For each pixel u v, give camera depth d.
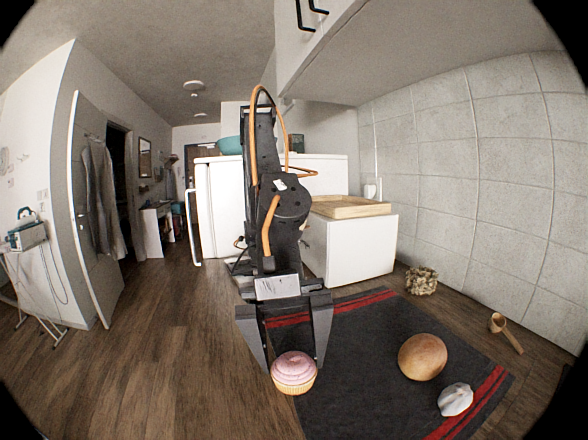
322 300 0.233
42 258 0.936
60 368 0.570
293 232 0.251
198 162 0.683
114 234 1.761
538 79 0.095
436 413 0.125
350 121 0.838
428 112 0.437
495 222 0.291
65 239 1.105
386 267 0.542
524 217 0.214
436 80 0.375
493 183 0.289
